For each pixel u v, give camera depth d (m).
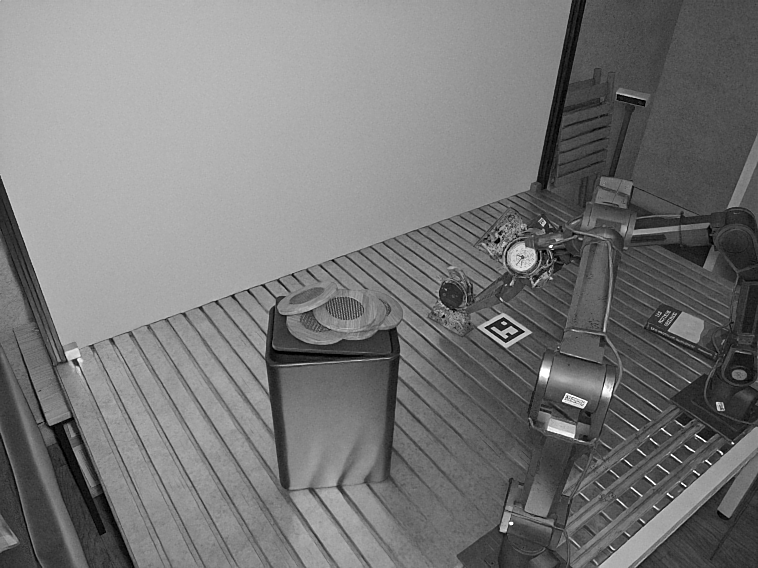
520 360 1.387
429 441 1.183
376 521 1.036
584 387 0.683
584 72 2.860
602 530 1.012
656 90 3.331
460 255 1.746
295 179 1.497
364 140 1.567
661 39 3.117
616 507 1.073
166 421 1.203
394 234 1.811
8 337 1.795
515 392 1.301
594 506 1.054
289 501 1.077
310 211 1.575
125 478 1.104
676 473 1.115
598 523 1.045
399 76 1.533
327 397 0.943
